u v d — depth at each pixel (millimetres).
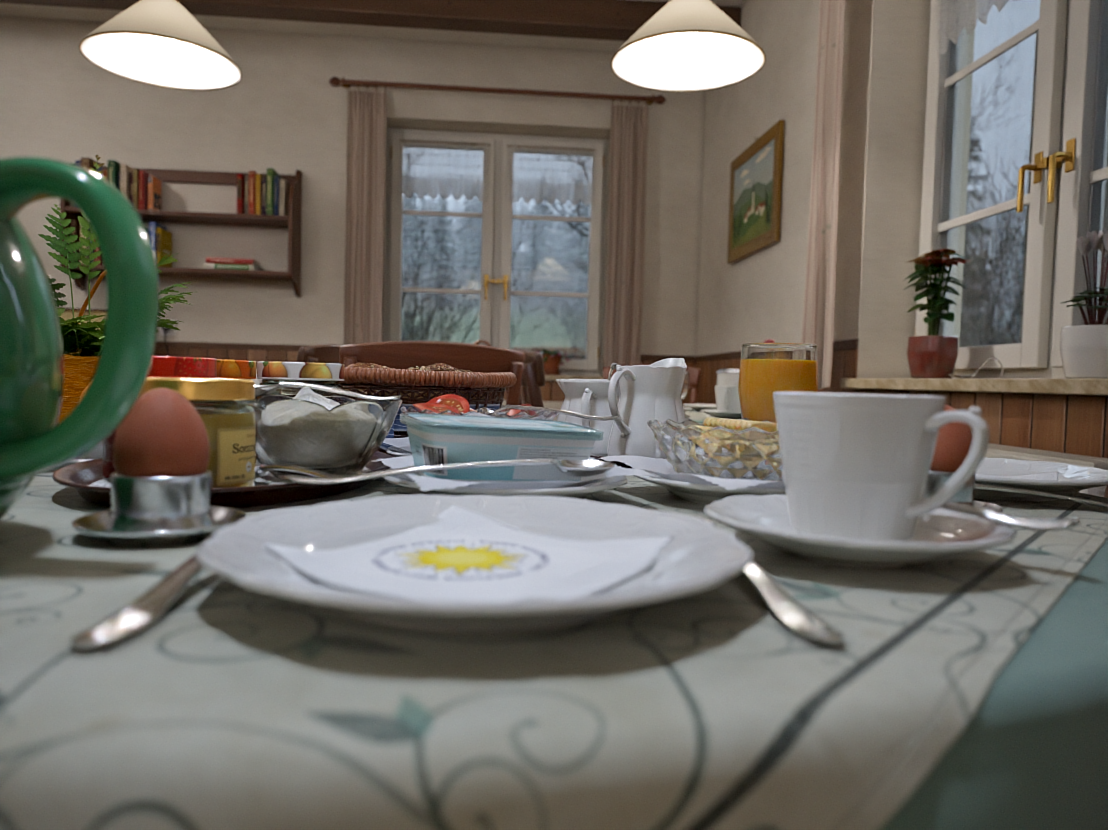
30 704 200
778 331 3119
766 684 225
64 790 171
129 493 387
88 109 4016
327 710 200
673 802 190
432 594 280
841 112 2599
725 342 3807
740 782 195
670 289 4306
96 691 209
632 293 4208
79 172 324
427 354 1692
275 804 174
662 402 754
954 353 2072
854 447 364
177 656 236
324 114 4111
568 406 846
